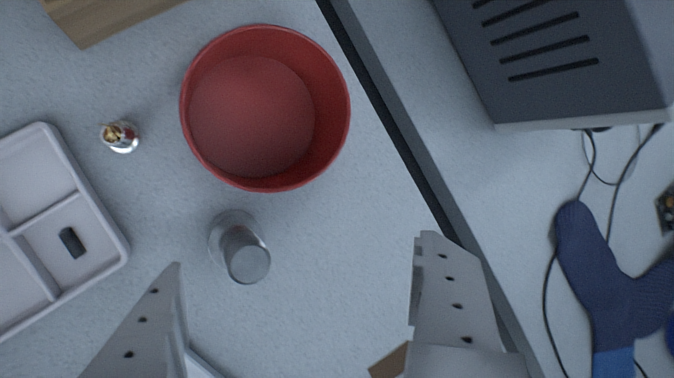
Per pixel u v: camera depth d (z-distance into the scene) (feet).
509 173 1.260
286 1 0.840
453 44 1.205
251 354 0.770
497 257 1.223
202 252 0.748
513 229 1.254
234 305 0.764
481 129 1.228
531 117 1.071
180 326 0.284
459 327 0.245
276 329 0.792
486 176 1.224
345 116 0.695
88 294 0.665
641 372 1.488
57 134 0.640
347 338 0.849
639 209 1.526
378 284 0.884
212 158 0.752
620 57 0.779
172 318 0.252
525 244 1.270
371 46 1.102
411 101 1.136
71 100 0.676
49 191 0.642
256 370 0.771
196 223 0.747
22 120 0.641
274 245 0.800
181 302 0.284
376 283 0.882
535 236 1.288
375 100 1.327
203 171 0.757
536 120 1.062
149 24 0.734
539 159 1.314
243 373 0.761
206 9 0.776
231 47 0.696
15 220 0.618
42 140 0.642
